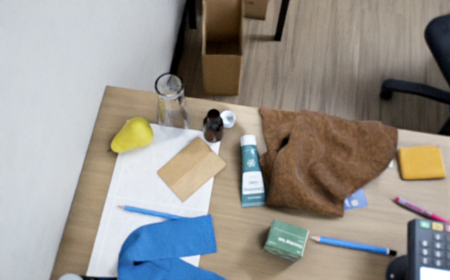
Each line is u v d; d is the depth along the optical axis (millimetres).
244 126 1057
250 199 987
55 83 813
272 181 971
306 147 999
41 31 732
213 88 1872
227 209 983
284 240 889
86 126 1004
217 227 968
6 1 620
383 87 1853
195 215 975
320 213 984
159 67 1671
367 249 949
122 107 1069
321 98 1926
